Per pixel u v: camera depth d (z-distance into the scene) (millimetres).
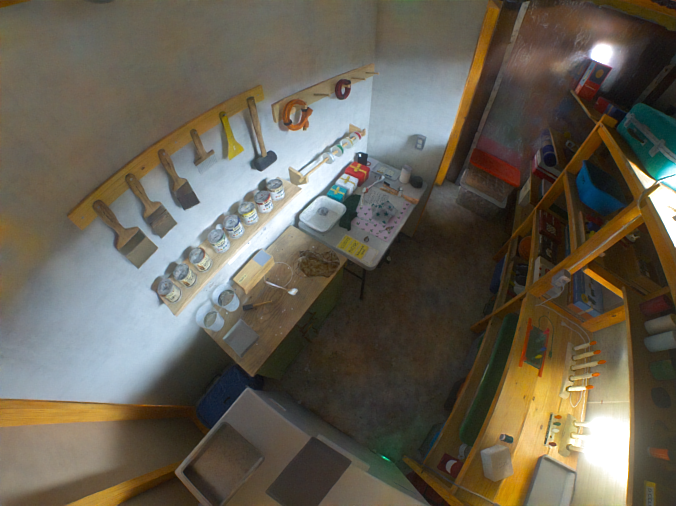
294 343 1444
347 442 1135
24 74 231
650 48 738
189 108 620
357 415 1498
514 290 1499
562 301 1094
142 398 958
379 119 1653
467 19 816
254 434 780
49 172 352
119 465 576
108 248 585
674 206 434
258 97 806
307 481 660
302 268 1327
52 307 455
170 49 456
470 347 1735
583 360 873
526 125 1767
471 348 1694
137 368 870
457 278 2120
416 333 1848
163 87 508
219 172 874
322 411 1520
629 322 587
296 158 1251
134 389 886
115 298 668
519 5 1099
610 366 726
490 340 1396
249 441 760
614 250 802
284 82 883
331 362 1739
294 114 1050
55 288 453
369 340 1834
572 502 503
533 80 1442
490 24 1245
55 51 255
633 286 679
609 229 630
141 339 845
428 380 1620
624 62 889
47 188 361
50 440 431
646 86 873
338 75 1119
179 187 695
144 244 657
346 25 934
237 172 957
